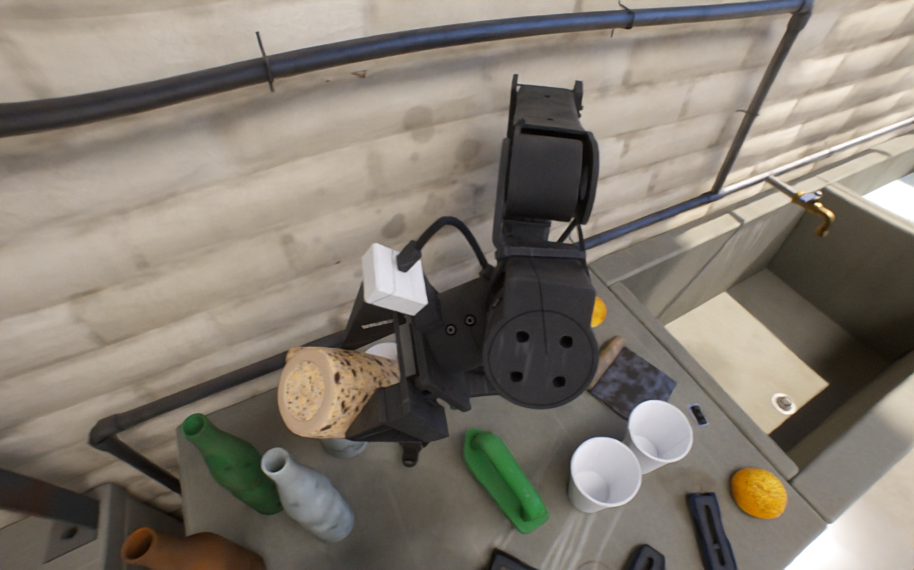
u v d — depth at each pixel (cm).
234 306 54.7
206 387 55.6
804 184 114.1
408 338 29.6
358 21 38.5
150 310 48.0
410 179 54.4
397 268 25.7
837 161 124.8
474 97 50.6
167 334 51.6
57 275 39.8
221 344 57.8
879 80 101.8
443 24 42.6
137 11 30.2
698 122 76.3
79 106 28.6
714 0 57.4
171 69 33.3
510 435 63.5
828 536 122.8
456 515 55.5
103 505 60.8
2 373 43.7
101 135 34.4
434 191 58.2
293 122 42.1
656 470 59.5
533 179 26.3
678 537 53.1
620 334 76.5
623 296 82.7
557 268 23.4
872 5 77.7
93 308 44.0
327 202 51.0
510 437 63.3
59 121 28.6
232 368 61.4
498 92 51.8
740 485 55.4
